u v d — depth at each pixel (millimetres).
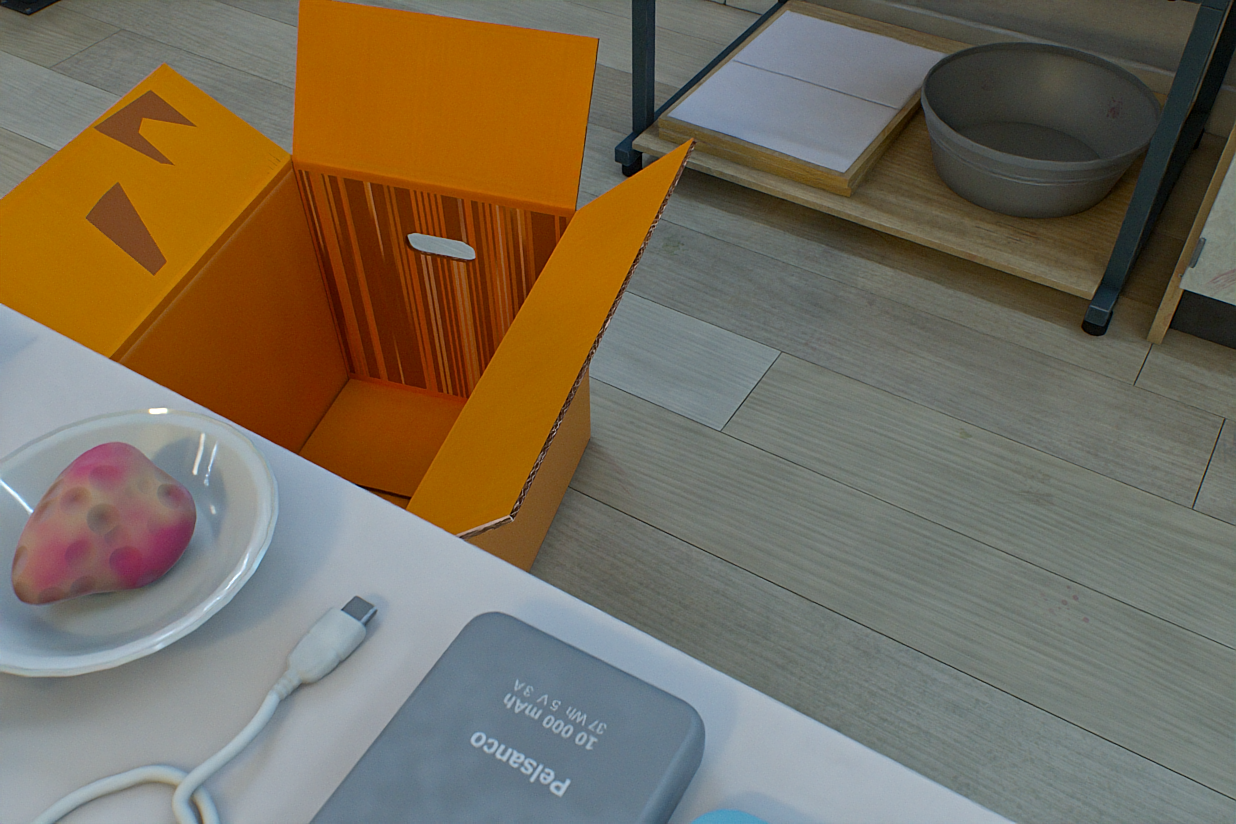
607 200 1095
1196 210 1684
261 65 2015
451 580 325
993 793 1064
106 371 386
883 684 1144
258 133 1217
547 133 1139
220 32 2100
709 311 1542
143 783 283
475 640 292
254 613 318
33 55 2050
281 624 315
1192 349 1477
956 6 1927
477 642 291
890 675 1151
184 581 320
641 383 1447
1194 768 1078
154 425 344
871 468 1343
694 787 281
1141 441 1367
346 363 1423
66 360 390
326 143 1205
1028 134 1698
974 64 1676
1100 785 1068
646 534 1280
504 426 858
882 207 1585
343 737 291
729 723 292
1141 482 1323
